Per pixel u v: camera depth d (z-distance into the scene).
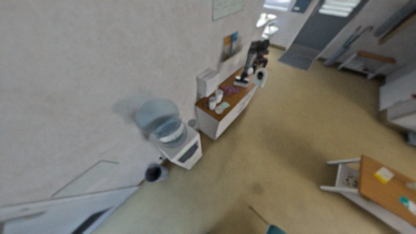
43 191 0.559
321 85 2.566
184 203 1.343
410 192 1.026
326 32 2.758
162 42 0.557
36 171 0.484
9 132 0.361
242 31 1.064
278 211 1.293
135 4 0.402
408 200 0.992
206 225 1.230
